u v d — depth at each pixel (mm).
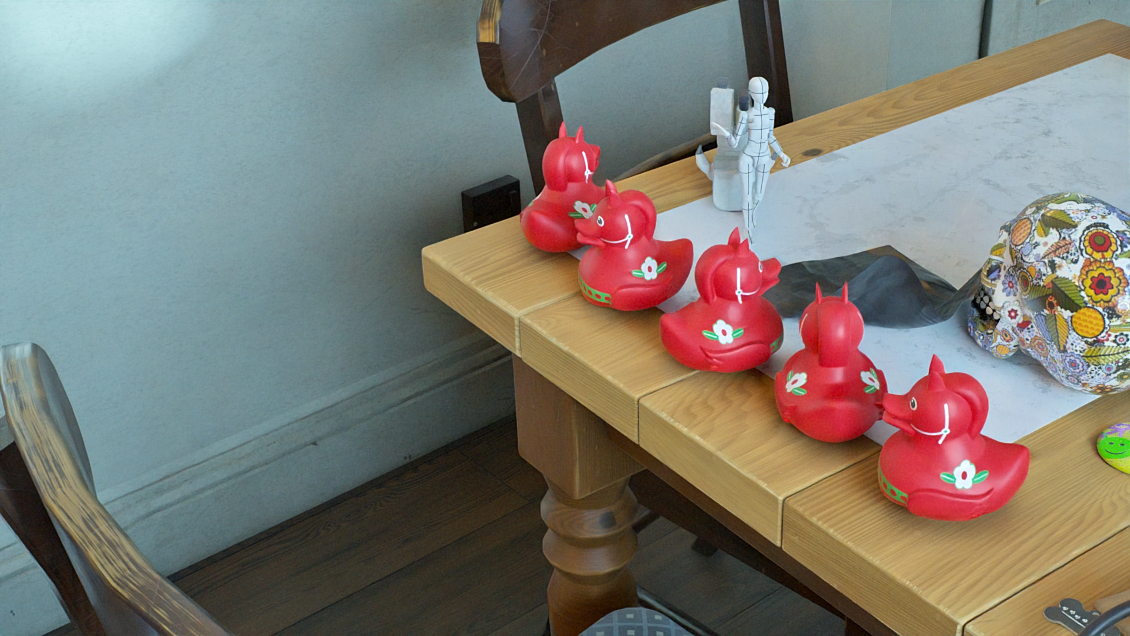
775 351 1068
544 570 2092
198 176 1933
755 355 1051
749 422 1020
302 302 2109
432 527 2184
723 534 1508
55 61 1758
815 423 972
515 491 2252
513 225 1286
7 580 1954
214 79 1897
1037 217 1007
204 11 1855
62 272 1862
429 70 2102
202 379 2050
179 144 1899
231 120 1934
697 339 1050
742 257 1041
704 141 1688
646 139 2421
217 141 1932
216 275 2004
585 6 1499
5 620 1970
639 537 2146
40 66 1749
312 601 2054
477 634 1985
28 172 1787
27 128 1766
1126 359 978
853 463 978
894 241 1234
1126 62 1554
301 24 1947
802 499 945
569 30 1480
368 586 2077
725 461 986
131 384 1983
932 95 1498
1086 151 1371
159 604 661
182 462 2079
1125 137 1394
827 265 1194
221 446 2111
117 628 726
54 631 2020
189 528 2105
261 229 2023
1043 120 1434
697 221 1278
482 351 2352
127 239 1902
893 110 1469
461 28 2110
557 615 1389
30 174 1789
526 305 1167
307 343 2141
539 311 1159
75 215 1845
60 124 1790
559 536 1347
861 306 1103
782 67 1710
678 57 2400
